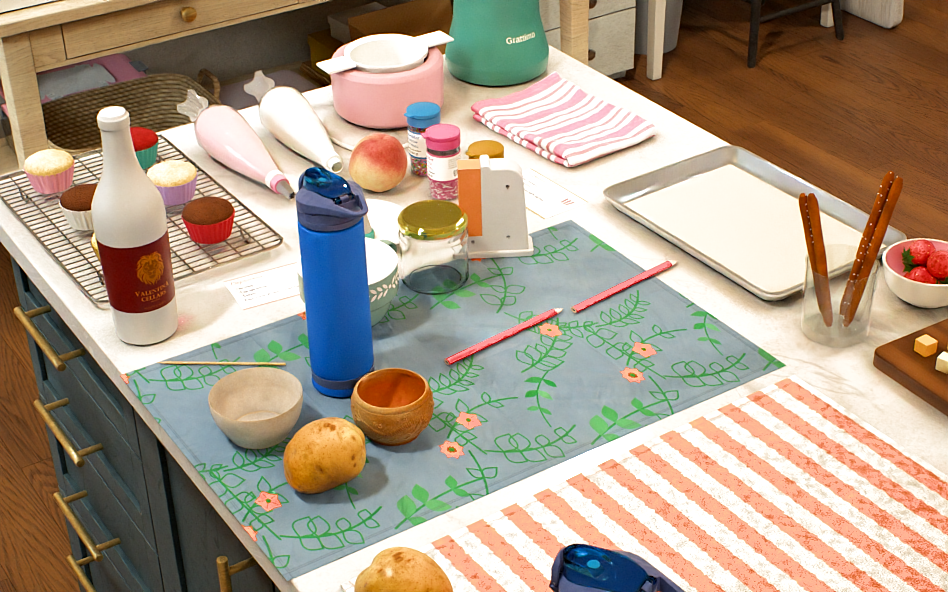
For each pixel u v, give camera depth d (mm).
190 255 2003
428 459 1632
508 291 1914
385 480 1603
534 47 2422
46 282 1958
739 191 2115
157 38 3394
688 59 4793
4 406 3298
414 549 1410
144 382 1761
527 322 1840
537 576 1471
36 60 3262
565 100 2354
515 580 1467
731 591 1450
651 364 1774
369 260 1882
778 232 2018
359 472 1575
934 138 4302
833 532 1518
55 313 2138
